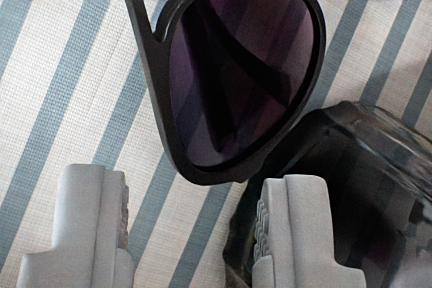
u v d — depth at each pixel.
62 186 0.190
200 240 0.361
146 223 0.346
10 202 0.317
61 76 0.312
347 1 0.361
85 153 0.325
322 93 0.369
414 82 0.391
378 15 0.371
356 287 0.173
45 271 0.171
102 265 0.174
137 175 0.338
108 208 0.185
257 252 0.201
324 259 0.178
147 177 0.340
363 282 0.175
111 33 0.316
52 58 0.309
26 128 0.312
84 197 0.186
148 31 0.291
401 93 0.389
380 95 0.384
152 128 0.335
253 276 0.178
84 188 0.188
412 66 0.388
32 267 0.172
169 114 0.307
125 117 0.329
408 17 0.379
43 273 0.171
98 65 0.318
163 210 0.348
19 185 0.316
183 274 0.362
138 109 0.330
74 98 0.317
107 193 0.188
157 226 0.349
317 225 0.185
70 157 0.323
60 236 0.180
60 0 0.304
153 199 0.345
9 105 0.306
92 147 0.326
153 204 0.345
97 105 0.322
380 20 0.372
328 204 0.191
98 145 0.327
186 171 0.323
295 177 0.195
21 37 0.301
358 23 0.367
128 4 0.287
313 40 0.335
